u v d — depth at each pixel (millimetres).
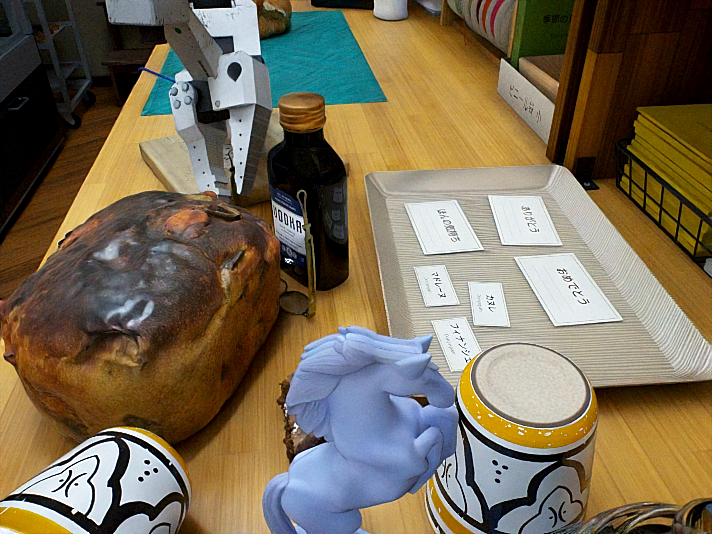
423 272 459
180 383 302
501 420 233
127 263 318
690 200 466
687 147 470
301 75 875
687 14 509
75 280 303
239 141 428
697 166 455
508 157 639
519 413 234
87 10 3234
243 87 417
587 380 249
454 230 509
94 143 2792
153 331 285
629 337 398
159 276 306
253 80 420
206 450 329
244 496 305
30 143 2358
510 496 242
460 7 1033
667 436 334
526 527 249
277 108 766
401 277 455
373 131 701
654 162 514
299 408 206
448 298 432
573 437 230
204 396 322
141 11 349
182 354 300
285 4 1054
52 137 2583
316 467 226
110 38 3331
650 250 489
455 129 704
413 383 192
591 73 530
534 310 422
